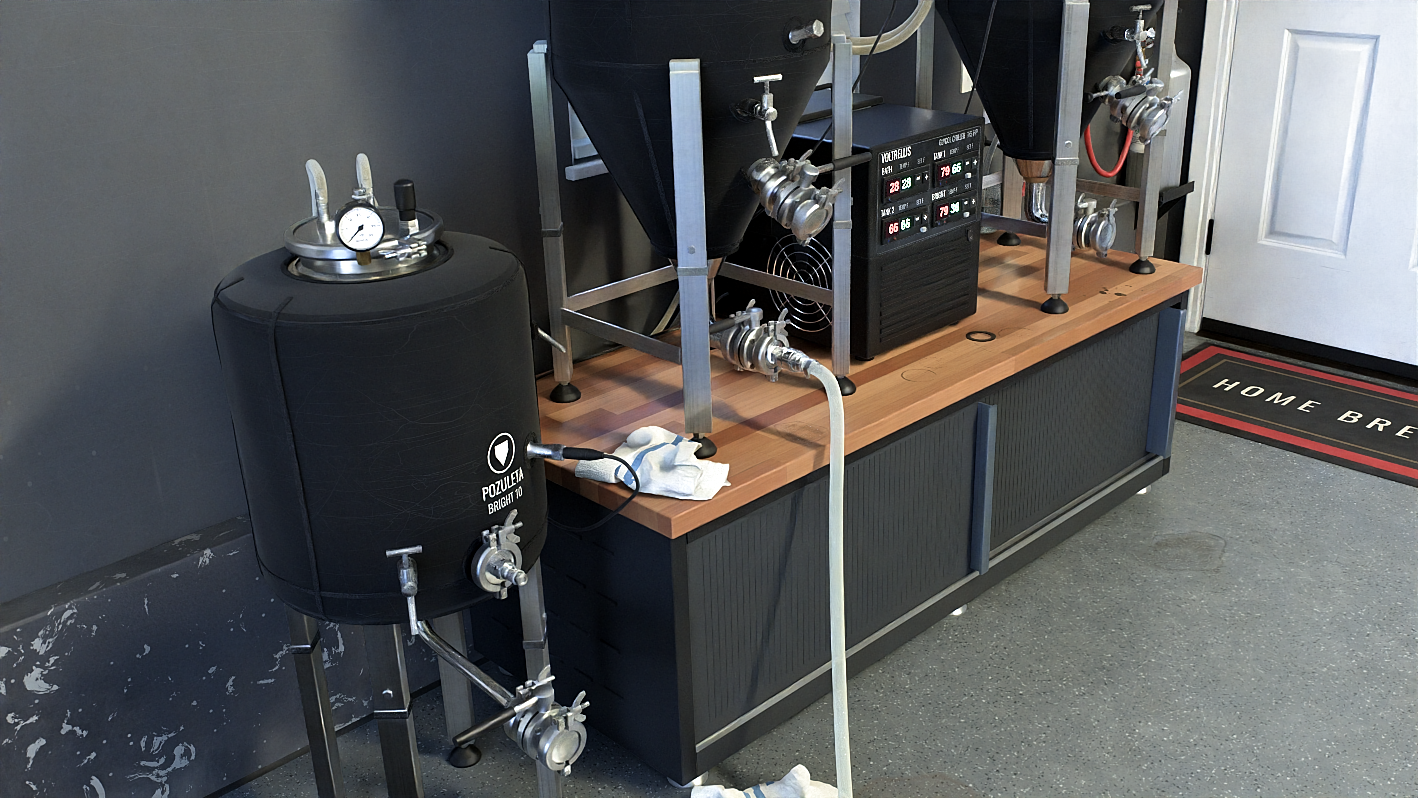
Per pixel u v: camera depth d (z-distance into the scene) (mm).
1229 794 1908
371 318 1432
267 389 1474
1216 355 3442
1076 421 2495
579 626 1986
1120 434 2632
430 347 1459
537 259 2231
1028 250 2747
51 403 1739
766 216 2240
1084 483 2582
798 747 2039
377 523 1514
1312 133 3256
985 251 2751
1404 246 3178
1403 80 3074
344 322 1427
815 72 1807
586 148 2243
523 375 1590
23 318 1688
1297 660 2204
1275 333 3467
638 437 1880
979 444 2229
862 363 2198
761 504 1870
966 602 2338
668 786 1965
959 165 2195
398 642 1598
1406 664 2184
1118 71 2381
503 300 1527
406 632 2152
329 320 1429
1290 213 3352
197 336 1853
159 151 1752
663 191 1862
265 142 1850
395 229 1546
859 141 2079
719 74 1720
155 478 1864
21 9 1596
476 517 1562
